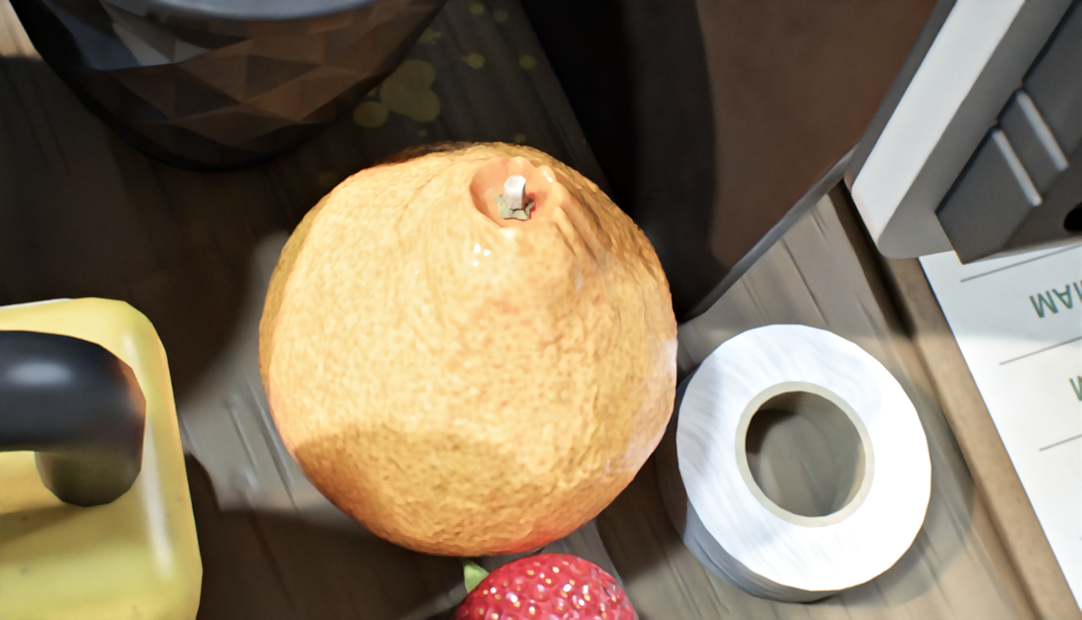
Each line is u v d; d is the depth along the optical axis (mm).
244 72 239
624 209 328
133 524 178
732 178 285
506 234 232
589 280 241
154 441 183
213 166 295
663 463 306
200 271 301
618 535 303
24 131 302
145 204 303
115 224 300
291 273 258
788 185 269
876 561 300
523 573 260
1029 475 326
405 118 325
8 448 149
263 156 302
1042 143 105
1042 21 100
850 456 315
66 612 173
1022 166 108
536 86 336
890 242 120
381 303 242
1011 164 108
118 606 175
